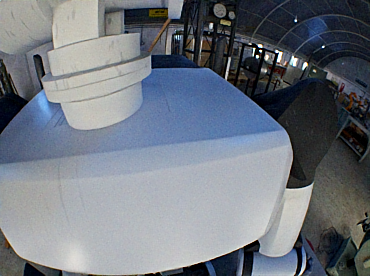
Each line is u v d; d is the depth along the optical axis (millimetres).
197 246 54
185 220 54
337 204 1315
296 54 8450
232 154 62
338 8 2293
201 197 56
